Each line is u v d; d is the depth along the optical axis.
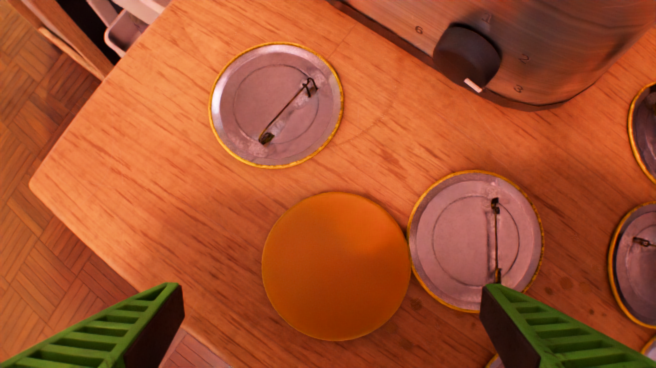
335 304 0.182
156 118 0.207
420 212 0.194
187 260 0.194
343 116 0.206
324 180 0.200
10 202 1.120
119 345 0.108
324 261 0.184
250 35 0.215
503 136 0.204
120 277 1.080
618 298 0.184
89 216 0.198
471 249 0.190
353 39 0.213
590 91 0.208
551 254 0.193
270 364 0.185
